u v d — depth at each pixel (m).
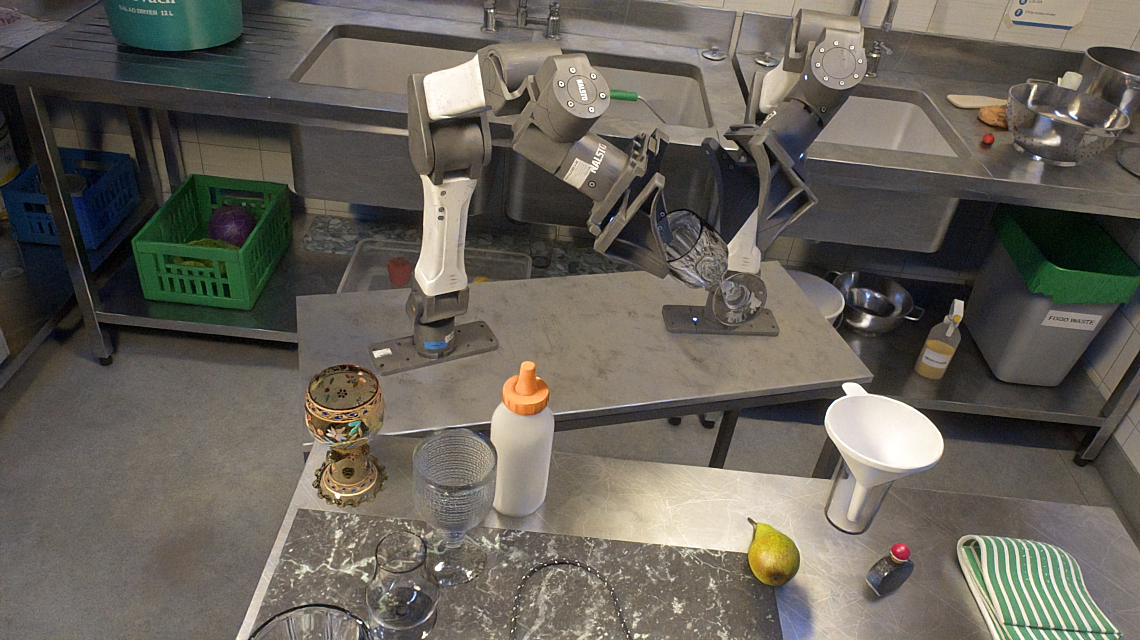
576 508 1.030
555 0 2.416
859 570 0.998
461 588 0.920
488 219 2.874
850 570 0.997
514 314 1.441
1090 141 1.959
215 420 2.311
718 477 1.096
